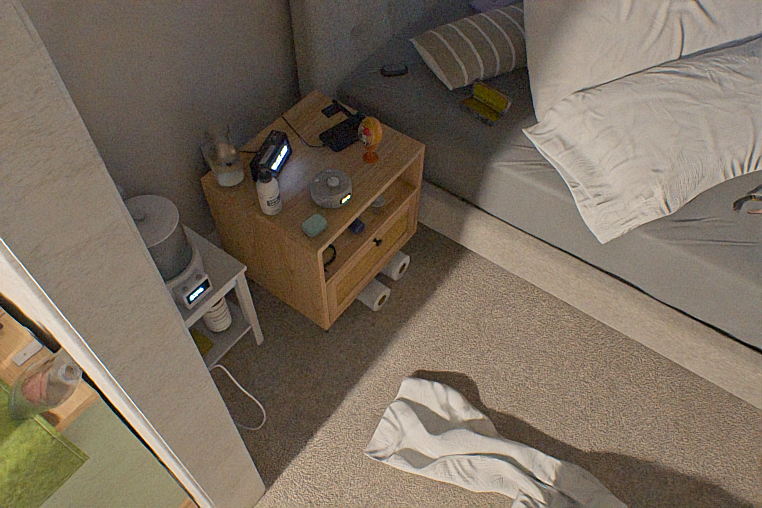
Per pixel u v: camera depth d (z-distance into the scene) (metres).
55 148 0.589
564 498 1.612
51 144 0.584
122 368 0.852
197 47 1.644
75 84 1.401
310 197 1.613
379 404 1.810
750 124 1.640
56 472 0.996
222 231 1.819
